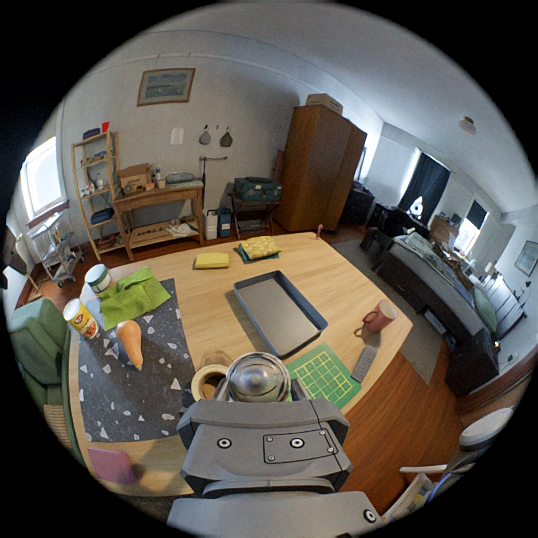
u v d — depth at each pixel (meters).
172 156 1.385
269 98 1.378
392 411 0.766
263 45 0.672
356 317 0.518
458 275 1.568
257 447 0.052
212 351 0.350
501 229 1.558
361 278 0.701
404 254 1.750
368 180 3.393
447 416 0.572
